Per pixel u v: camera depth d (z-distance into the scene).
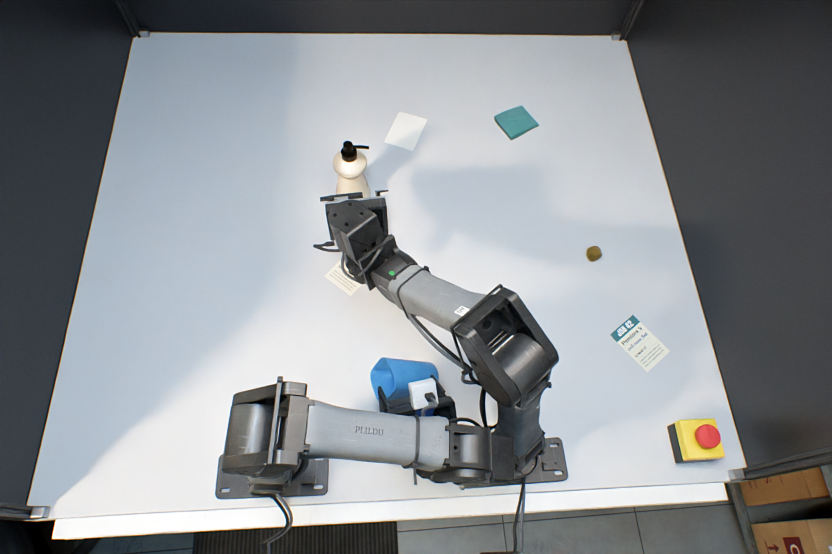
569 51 1.478
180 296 1.128
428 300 0.758
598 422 1.068
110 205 1.207
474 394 1.078
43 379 1.009
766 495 1.526
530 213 1.257
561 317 1.155
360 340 1.111
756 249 1.005
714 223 1.131
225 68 1.388
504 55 1.459
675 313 1.174
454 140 1.332
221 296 1.133
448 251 1.205
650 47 1.374
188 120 1.314
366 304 1.143
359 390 1.069
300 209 1.229
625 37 1.496
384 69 1.415
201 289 1.137
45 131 1.035
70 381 1.045
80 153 1.153
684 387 1.107
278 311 1.127
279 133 1.312
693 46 1.187
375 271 0.858
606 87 1.432
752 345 1.023
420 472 0.743
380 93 1.381
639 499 1.016
